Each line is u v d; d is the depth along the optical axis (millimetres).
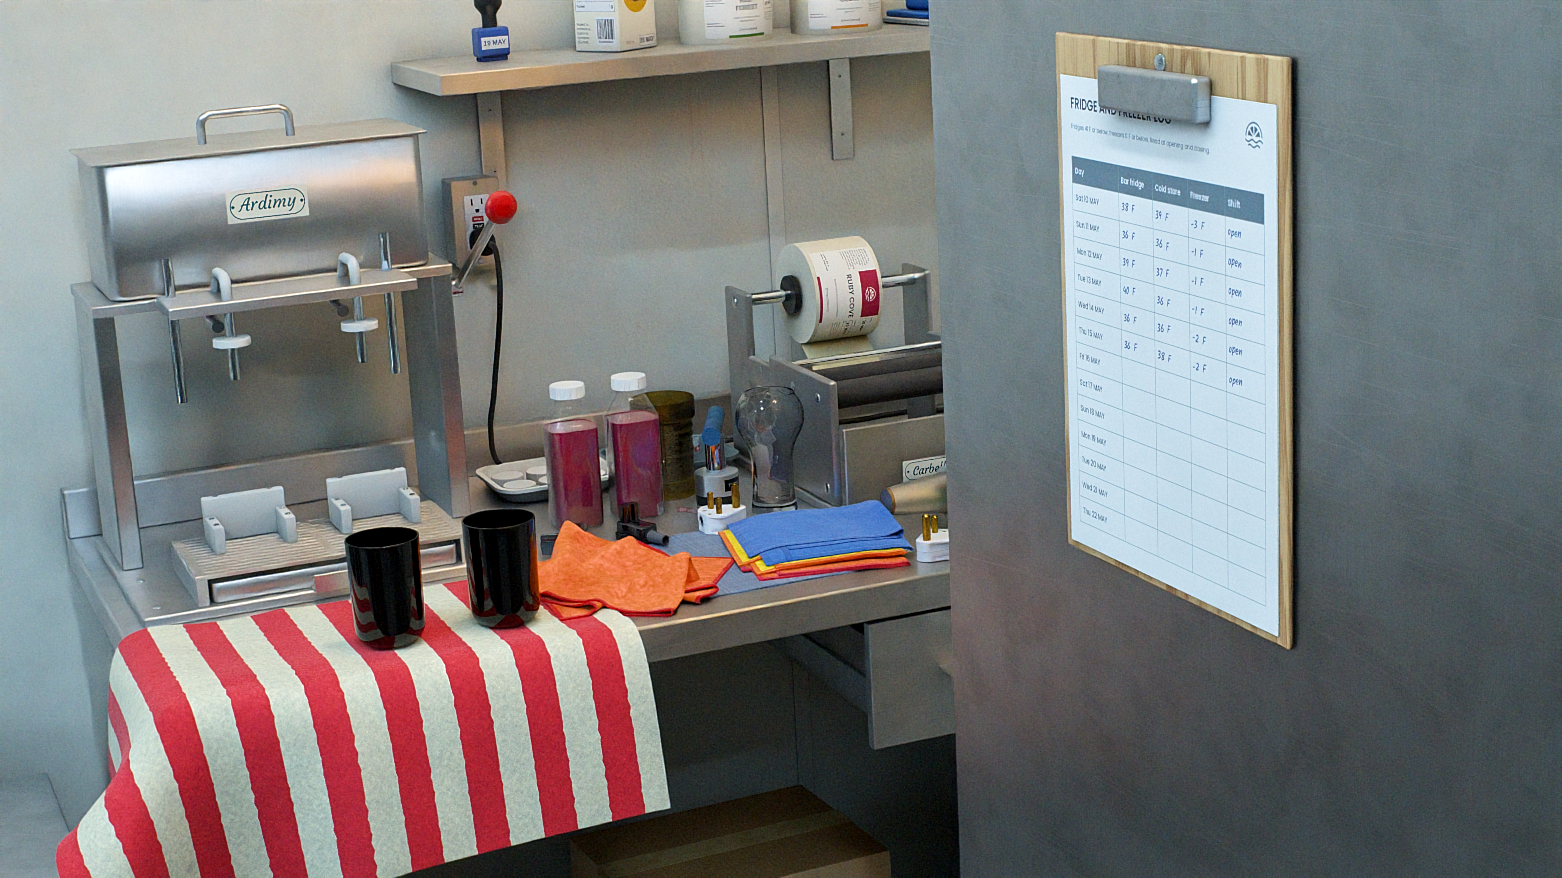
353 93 2962
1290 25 1205
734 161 3179
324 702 2321
